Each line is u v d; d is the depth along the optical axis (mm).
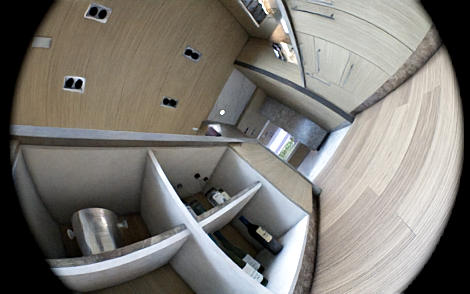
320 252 384
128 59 1150
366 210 319
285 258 396
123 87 1308
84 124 1033
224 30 1869
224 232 809
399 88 385
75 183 227
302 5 437
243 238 826
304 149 7965
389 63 322
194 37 1623
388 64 334
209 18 1542
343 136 1560
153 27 1117
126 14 745
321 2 319
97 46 722
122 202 464
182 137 640
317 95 1690
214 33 1794
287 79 1940
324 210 714
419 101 178
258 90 3841
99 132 307
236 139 1087
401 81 348
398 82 380
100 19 552
